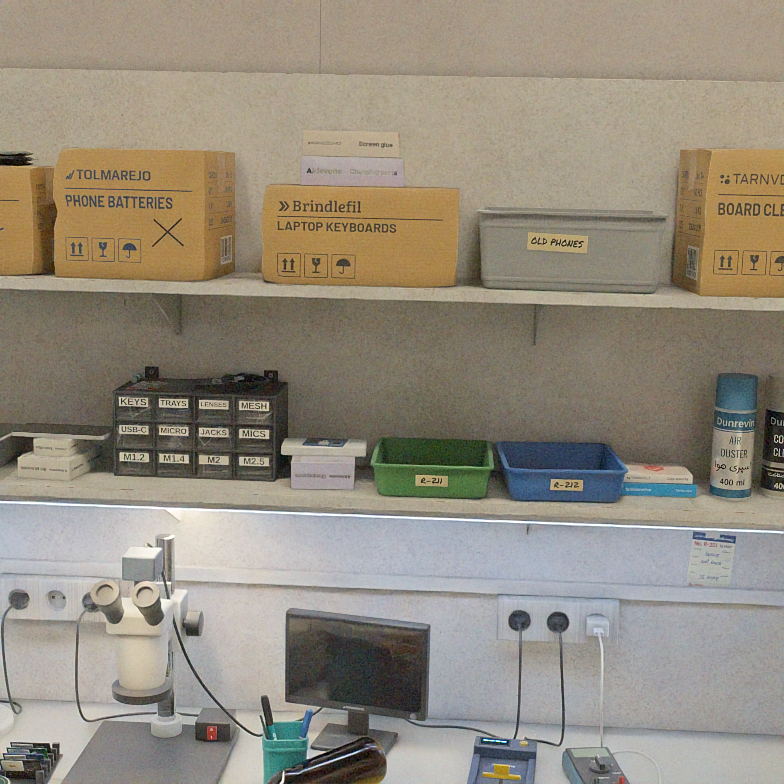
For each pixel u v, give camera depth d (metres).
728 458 2.049
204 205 1.975
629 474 2.071
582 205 2.148
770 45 2.103
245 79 2.149
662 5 2.104
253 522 2.277
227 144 2.169
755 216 1.926
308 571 2.275
